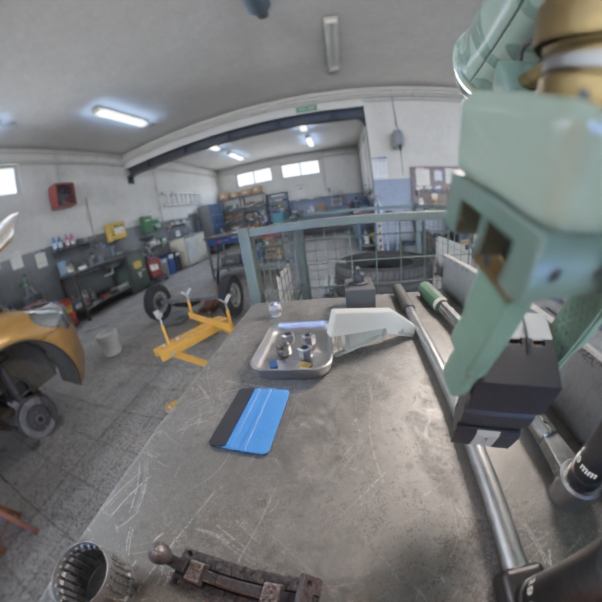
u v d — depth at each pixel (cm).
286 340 42.0
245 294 365.1
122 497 17.7
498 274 6.8
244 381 35.4
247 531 15.5
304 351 36.9
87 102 220.6
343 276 137.6
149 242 537.2
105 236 455.9
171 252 668.5
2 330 68.3
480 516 12.8
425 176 414.8
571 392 16.3
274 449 23.7
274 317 55.5
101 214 440.3
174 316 319.2
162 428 27.3
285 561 13.0
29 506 67.7
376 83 348.8
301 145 789.4
